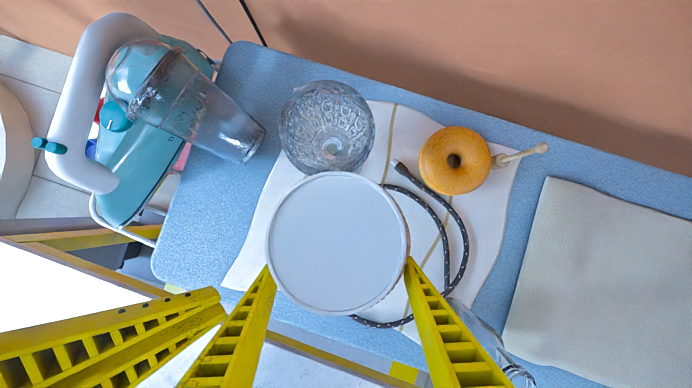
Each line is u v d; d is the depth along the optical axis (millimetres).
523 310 375
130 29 326
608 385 386
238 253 407
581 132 544
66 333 116
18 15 966
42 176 1319
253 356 122
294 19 482
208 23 593
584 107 464
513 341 373
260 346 132
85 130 312
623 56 342
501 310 396
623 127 484
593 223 385
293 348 480
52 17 873
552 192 391
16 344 109
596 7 293
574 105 468
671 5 268
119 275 518
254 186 412
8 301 481
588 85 411
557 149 408
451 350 105
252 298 136
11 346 108
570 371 384
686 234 393
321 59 589
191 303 140
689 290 388
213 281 405
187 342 139
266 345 469
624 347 383
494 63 429
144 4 601
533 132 411
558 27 331
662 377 379
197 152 417
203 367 106
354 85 419
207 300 145
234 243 408
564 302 376
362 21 431
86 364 117
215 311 153
